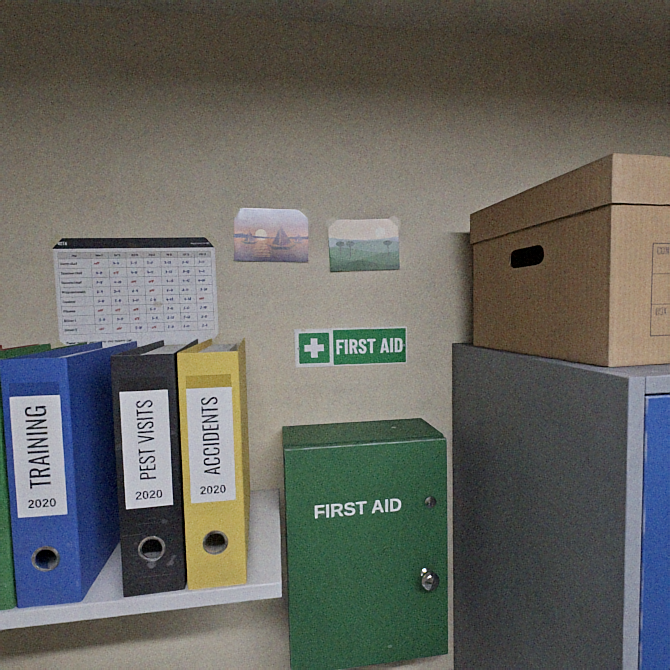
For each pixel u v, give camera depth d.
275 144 0.814
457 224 0.875
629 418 0.445
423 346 0.880
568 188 0.553
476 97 0.865
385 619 0.752
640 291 0.510
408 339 0.875
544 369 0.581
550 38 0.878
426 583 0.725
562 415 0.547
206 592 0.543
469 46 0.856
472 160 0.871
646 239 0.507
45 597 0.522
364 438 0.754
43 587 0.520
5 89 0.744
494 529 0.732
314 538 0.725
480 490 0.779
